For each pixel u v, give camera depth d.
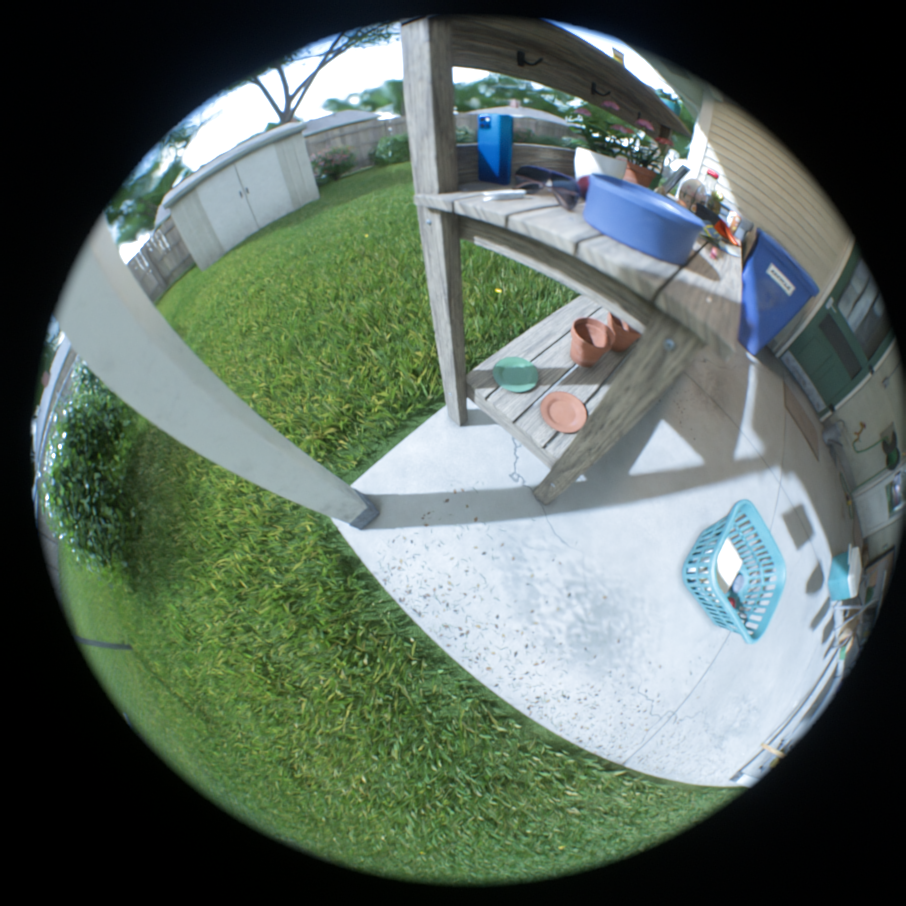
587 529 0.930
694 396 1.172
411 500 0.985
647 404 0.349
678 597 0.793
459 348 0.714
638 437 1.075
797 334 1.039
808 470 0.957
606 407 0.425
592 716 0.622
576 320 0.825
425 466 1.037
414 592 0.854
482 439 1.078
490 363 0.915
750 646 0.604
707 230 0.348
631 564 0.868
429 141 0.225
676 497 0.962
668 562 0.857
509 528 0.941
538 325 0.995
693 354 0.238
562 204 0.279
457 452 1.058
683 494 0.965
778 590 0.522
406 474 1.025
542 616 0.813
